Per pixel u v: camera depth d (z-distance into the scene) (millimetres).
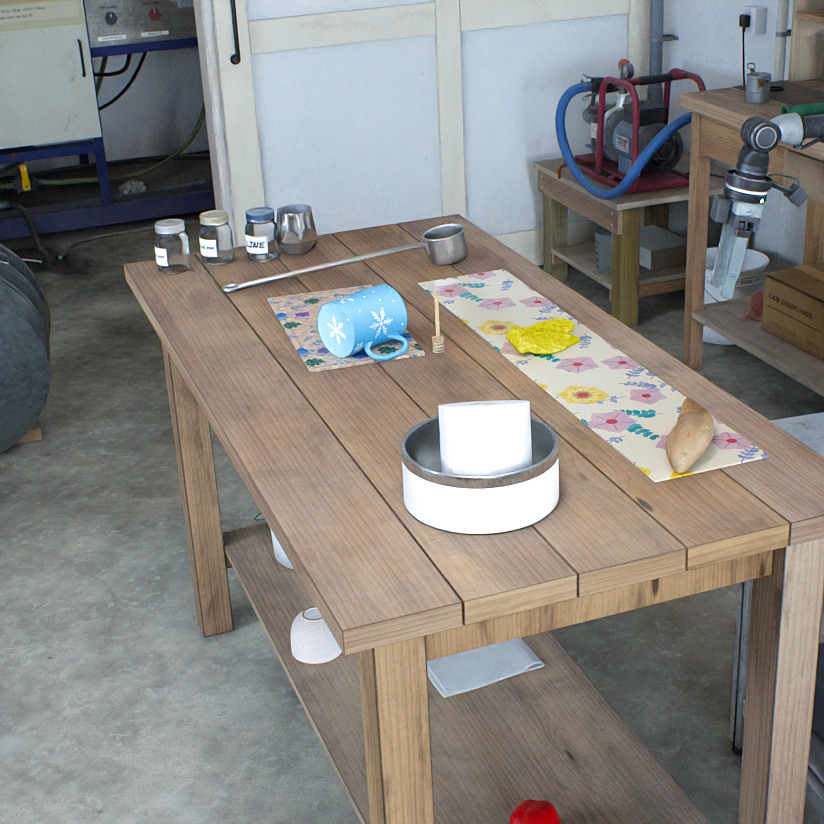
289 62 4783
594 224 5415
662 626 3106
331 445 2041
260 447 2046
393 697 1717
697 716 2805
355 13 4777
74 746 2810
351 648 1606
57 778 2720
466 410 1764
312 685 2588
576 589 1690
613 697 2876
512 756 2373
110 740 2822
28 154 5857
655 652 3016
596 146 4806
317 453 2019
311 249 2915
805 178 3648
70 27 5703
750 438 1998
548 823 2130
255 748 2777
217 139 4847
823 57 4190
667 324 4801
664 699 2862
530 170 5257
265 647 3103
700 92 4108
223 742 2799
